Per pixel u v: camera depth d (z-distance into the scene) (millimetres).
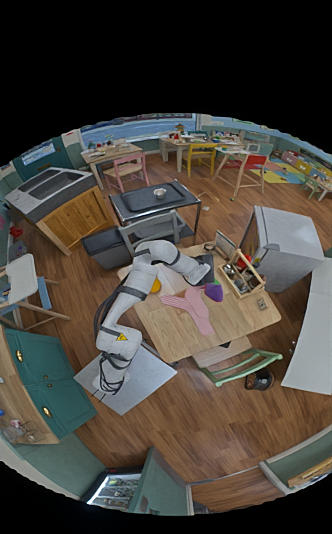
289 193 2383
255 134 1967
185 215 2215
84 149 1968
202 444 1638
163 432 1679
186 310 1183
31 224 2092
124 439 1654
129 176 2457
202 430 1680
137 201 1306
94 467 1361
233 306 1190
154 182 2395
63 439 1389
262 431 1655
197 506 1155
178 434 1672
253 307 1188
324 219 2265
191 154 2037
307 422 1649
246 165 1807
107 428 1683
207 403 1749
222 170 2496
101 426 1688
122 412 1086
